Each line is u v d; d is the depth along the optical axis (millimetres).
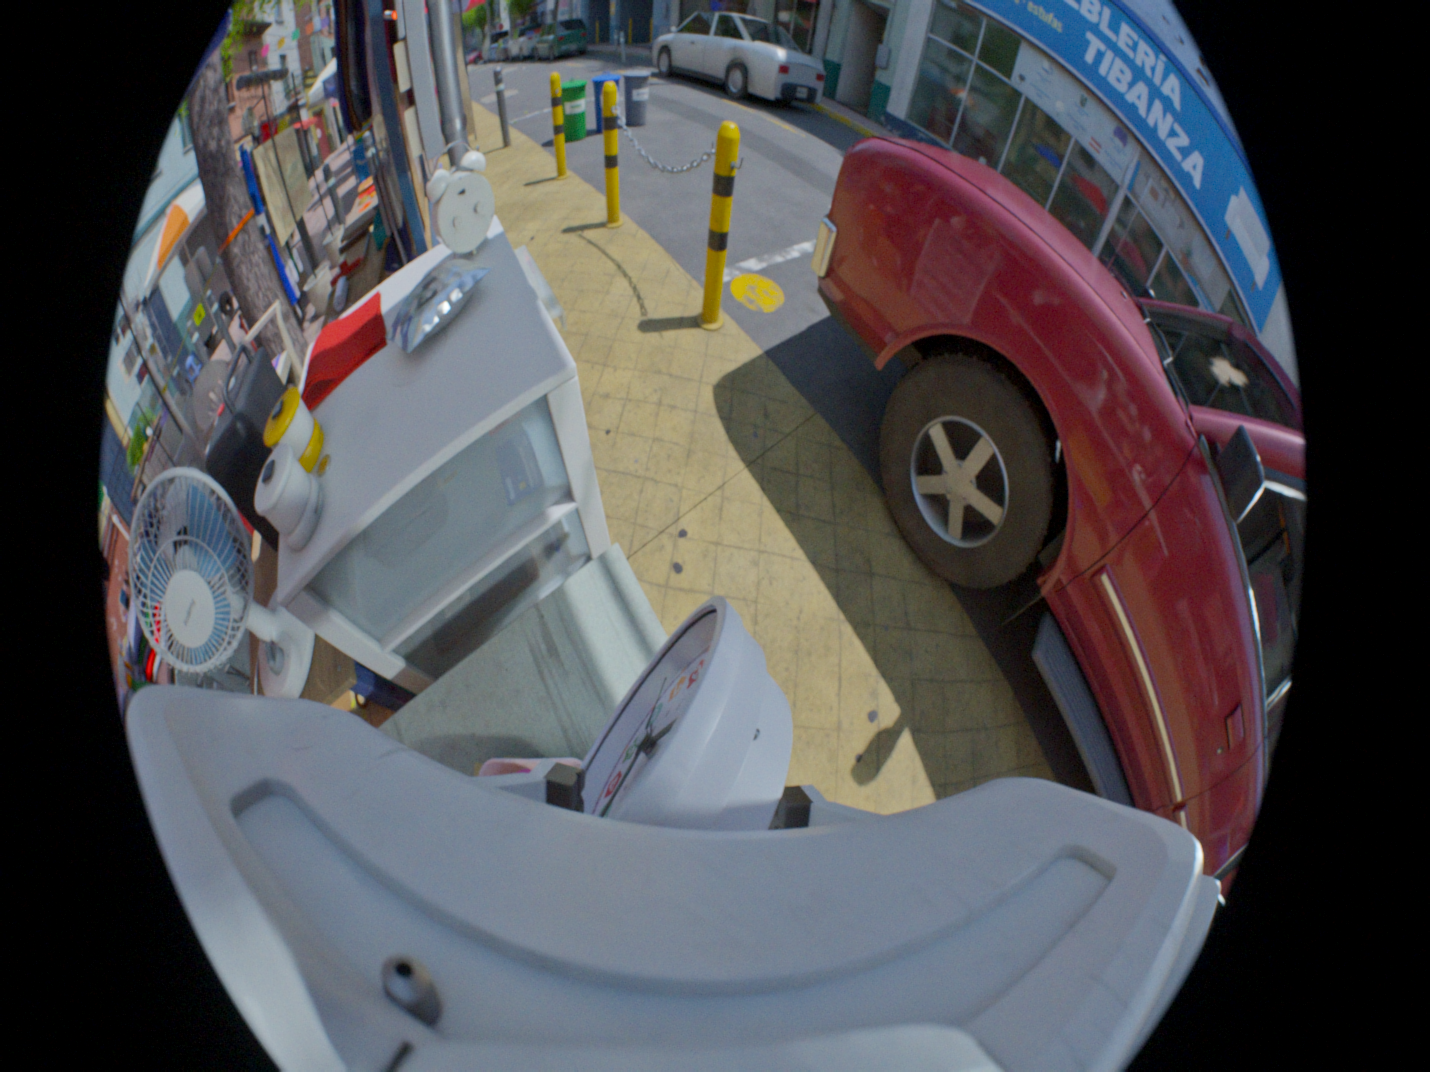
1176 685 349
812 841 57
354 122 294
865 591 1297
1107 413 524
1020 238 609
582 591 424
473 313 347
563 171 2755
